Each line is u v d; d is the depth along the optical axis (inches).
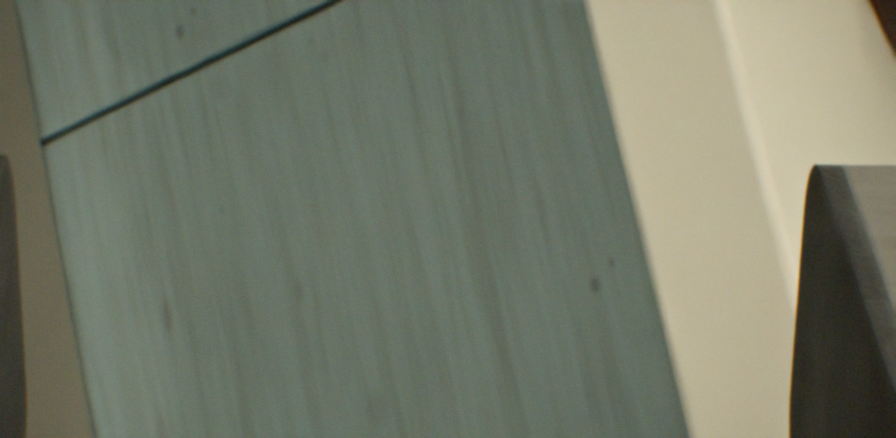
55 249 25.02
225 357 24.14
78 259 25.13
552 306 22.56
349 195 23.72
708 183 12.54
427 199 23.31
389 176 23.54
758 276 12.35
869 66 15.02
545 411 22.45
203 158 24.57
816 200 6.34
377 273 23.46
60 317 24.72
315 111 24.02
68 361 24.61
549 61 22.90
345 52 23.95
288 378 23.77
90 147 25.24
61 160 25.39
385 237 23.47
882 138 14.76
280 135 24.18
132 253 24.82
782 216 12.39
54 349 24.45
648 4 12.83
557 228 22.63
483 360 22.81
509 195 22.91
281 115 24.20
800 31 13.80
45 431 23.88
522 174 22.88
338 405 23.48
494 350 22.77
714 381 12.39
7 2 25.64
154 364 24.52
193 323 24.37
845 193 6.17
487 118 23.12
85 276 25.06
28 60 25.77
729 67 12.57
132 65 25.13
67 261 25.19
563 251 22.58
